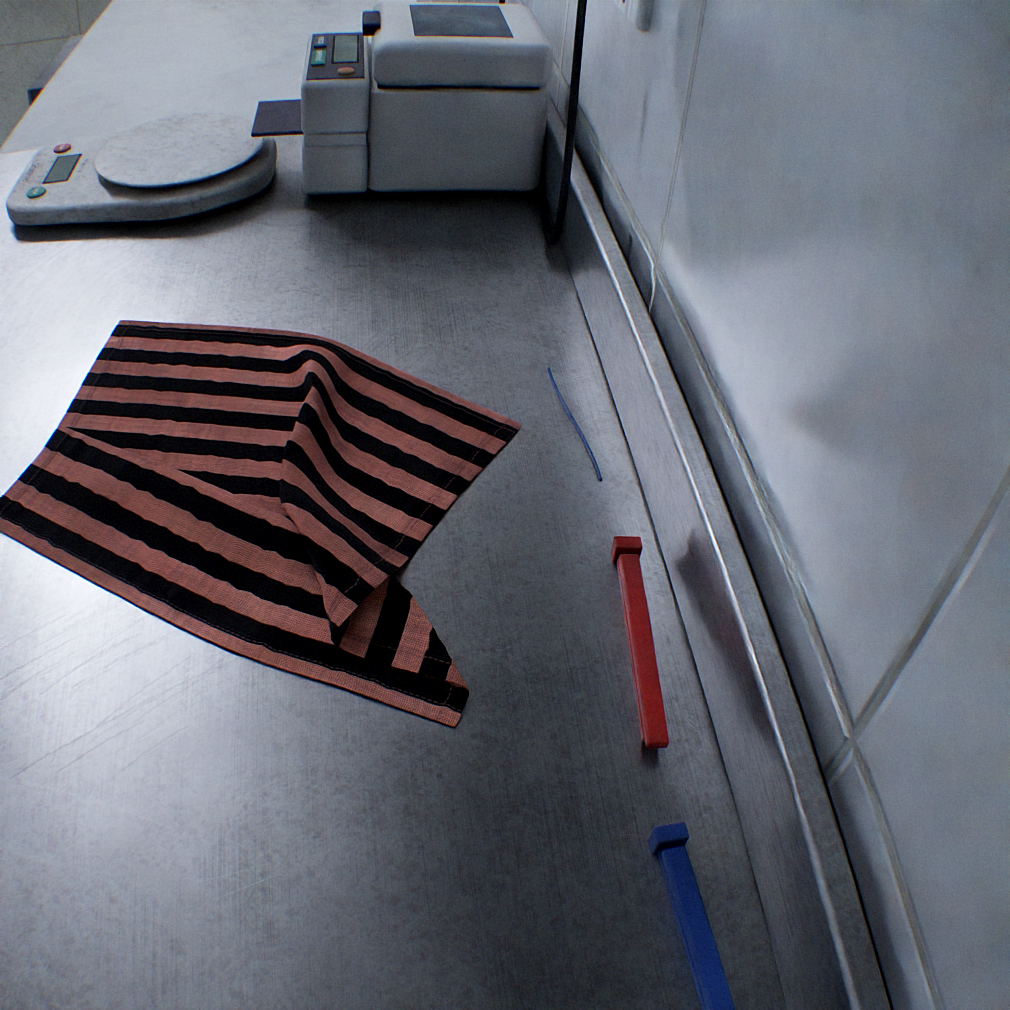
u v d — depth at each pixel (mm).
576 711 436
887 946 312
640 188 596
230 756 406
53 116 922
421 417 566
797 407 396
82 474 506
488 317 643
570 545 506
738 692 401
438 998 339
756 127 410
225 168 709
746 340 446
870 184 317
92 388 568
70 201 692
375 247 697
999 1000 241
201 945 344
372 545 488
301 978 339
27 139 880
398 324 631
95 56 1061
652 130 561
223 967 339
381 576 465
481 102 697
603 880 379
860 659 346
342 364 590
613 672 452
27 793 381
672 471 483
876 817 329
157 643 444
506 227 730
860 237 329
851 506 352
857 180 326
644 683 436
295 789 398
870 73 304
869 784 336
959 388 275
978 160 249
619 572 490
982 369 261
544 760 417
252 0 1225
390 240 706
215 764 403
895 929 308
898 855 311
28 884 351
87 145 767
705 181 482
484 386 591
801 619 399
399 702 432
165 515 493
